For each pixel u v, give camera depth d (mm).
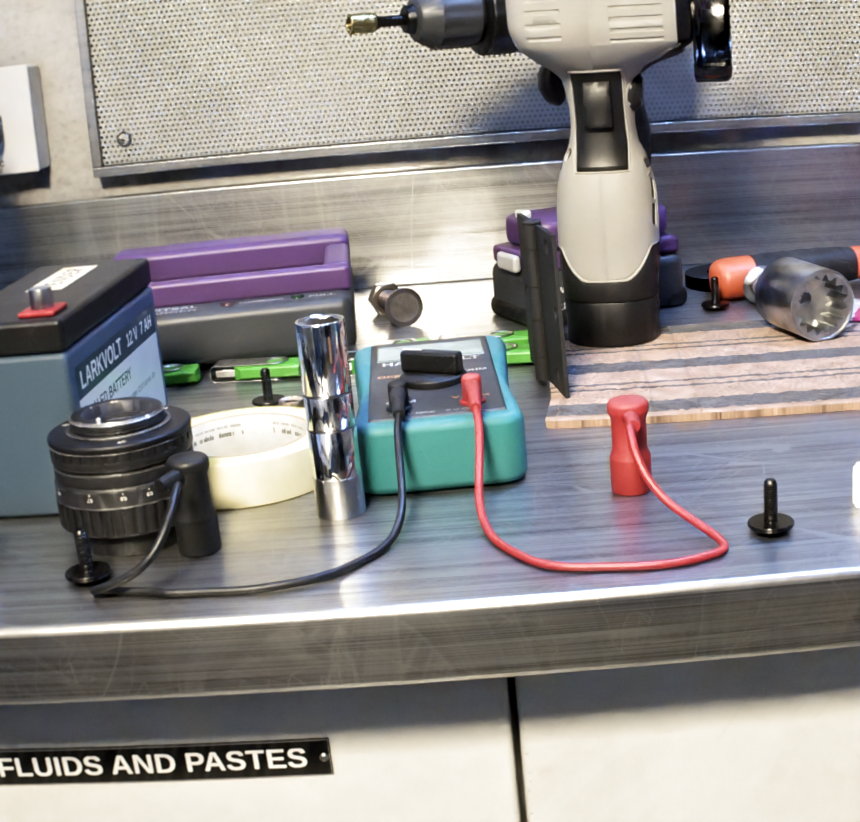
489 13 860
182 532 566
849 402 709
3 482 618
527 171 1069
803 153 1078
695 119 1064
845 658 580
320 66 1034
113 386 667
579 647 521
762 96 1061
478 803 589
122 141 1036
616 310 838
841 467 629
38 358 603
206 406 790
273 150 1052
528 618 516
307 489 638
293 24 1042
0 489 619
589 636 520
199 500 564
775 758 592
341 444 592
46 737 569
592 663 523
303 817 586
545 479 638
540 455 671
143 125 1038
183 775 576
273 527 598
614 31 768
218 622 510
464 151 1078
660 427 702
